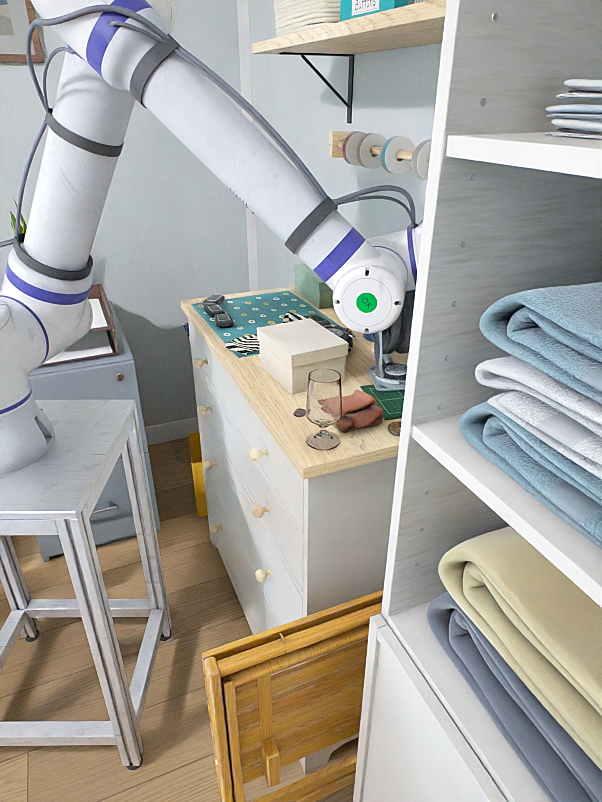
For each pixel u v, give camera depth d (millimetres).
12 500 956
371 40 1029
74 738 1252
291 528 1026
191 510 2142
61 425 1175
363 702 921
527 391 533
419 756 775
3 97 1778
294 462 891
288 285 2078
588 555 468
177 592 1788
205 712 1440
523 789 610
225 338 1318
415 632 789
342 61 1425
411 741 790
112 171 986
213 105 732
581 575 455
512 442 576
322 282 1464
